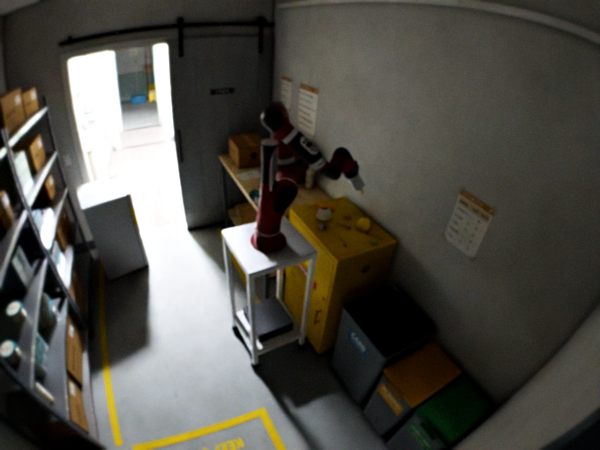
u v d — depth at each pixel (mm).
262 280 2915
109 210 2412
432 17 1217
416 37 1350
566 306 939
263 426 1767
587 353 412
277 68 2824
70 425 1151
